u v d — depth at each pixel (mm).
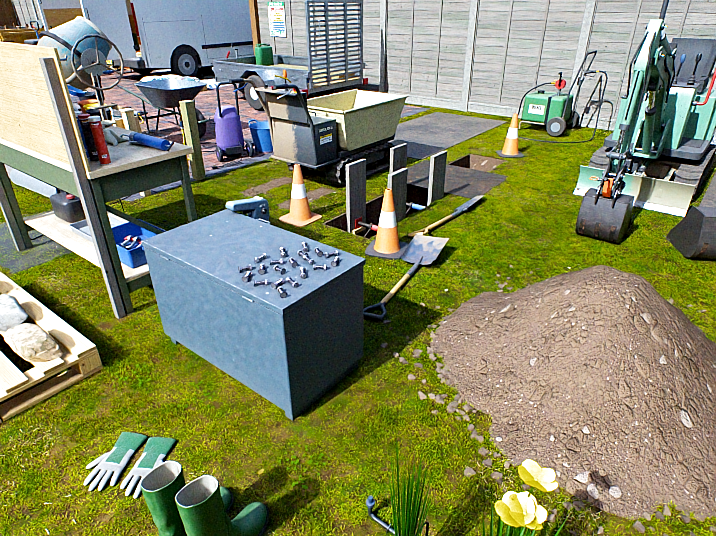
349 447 1995
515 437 2002
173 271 2239
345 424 2104
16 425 2107
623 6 6093
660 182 4110
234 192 4621
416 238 3519
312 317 1977
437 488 1824
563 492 1807
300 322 1924
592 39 6433
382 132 4995
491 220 4009
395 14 8023
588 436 1895
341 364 2265
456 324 2651
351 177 4028
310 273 2040
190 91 6258
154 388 2301
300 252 2170
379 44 8418
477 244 3617
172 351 2548
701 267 3286
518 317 2338
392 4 7990
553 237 3716
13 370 2208
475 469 1900
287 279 1961
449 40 7629
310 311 1954
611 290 2094
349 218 4180
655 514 1725
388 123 5030
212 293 2090
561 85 6280
